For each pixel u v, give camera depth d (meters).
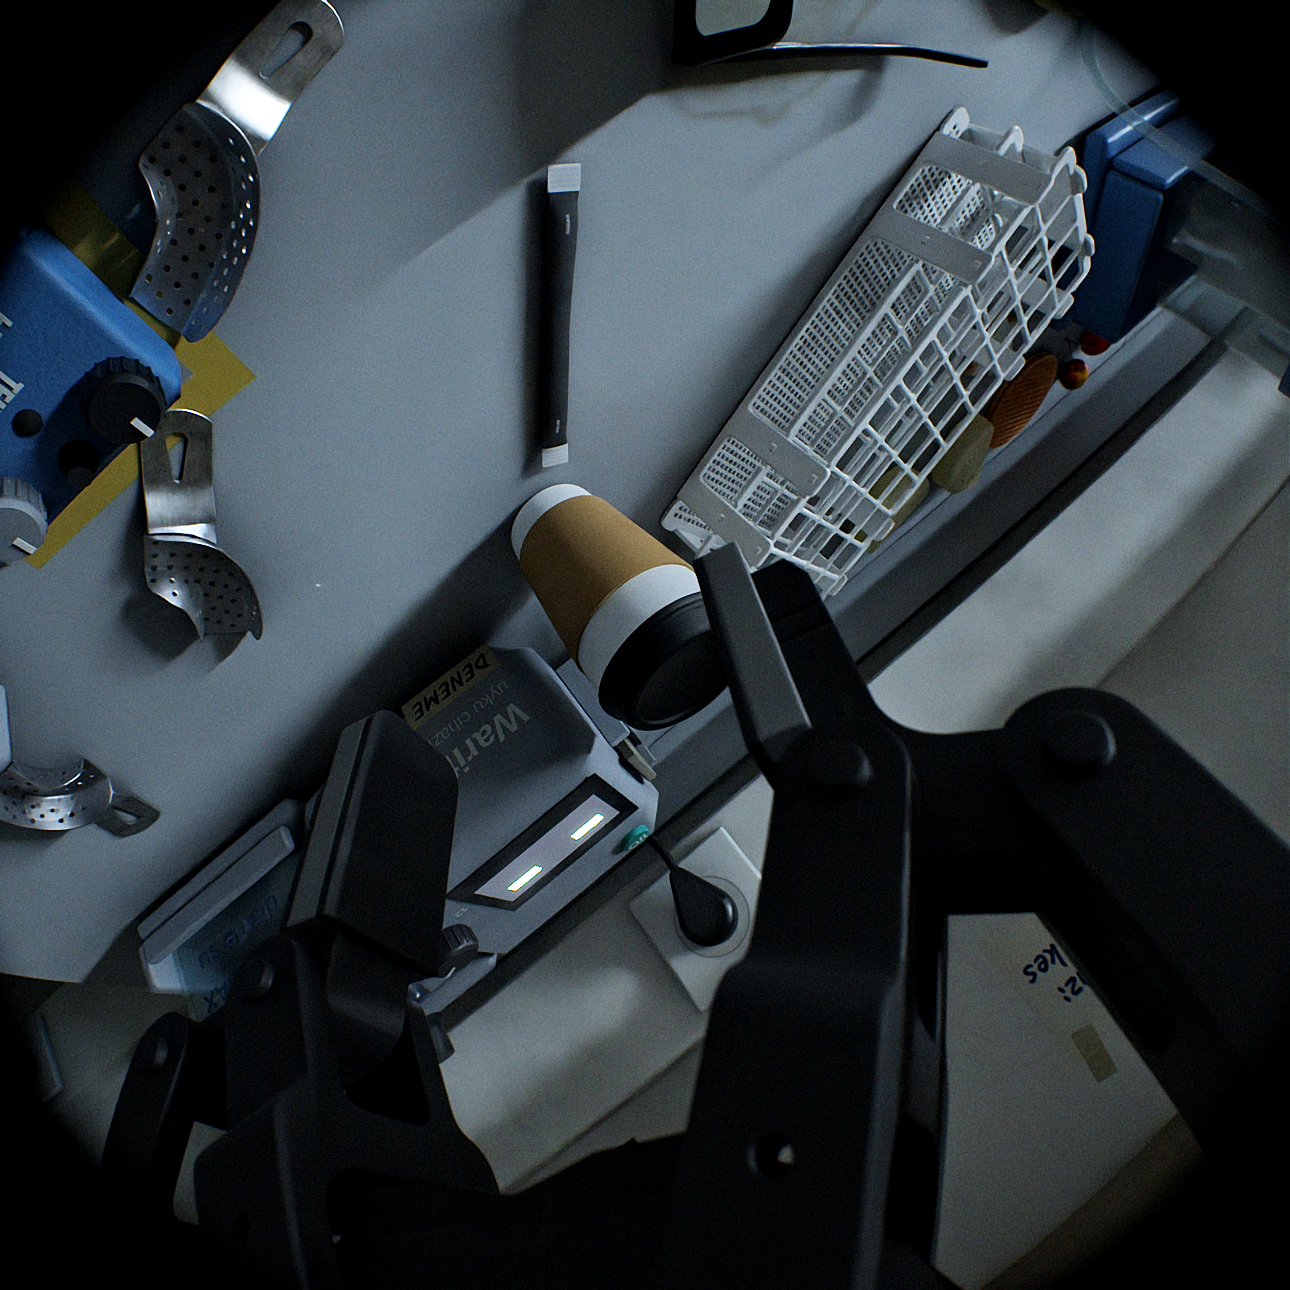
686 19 0.178
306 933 0.081
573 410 0.270
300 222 0.167
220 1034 0.077
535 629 0.353
